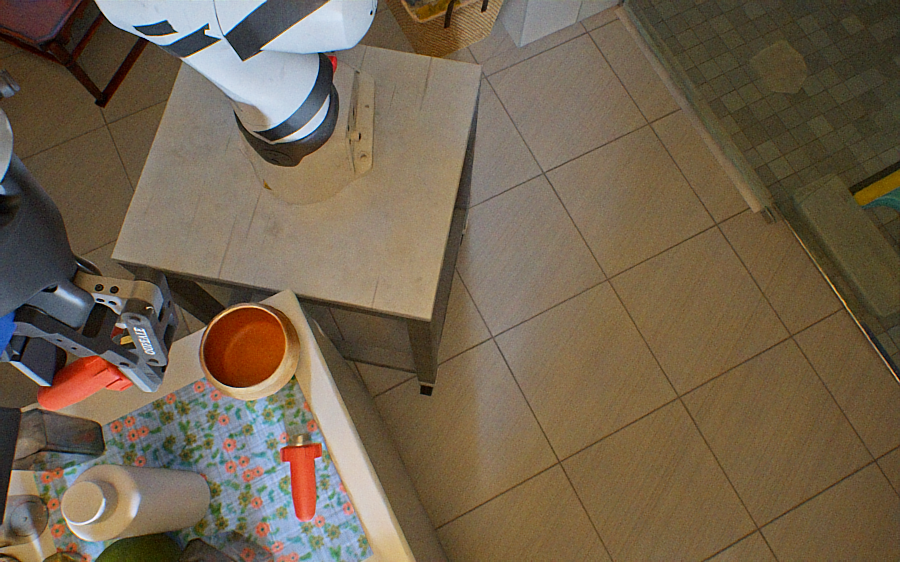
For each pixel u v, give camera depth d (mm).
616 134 1681
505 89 1717
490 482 1427
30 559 591
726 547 1394
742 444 1455
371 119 936
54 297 292
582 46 1759
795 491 1427
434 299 869
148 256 882
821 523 1408
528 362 1505
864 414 1477
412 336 981
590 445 1453
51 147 1658
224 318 619
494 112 1697
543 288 1557
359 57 977
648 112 1701
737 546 1393
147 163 923
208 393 634
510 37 1765
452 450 1446
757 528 1405
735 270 1575
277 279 874
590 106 1704
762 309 1547
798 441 1458
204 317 1167
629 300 1550
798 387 1493
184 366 644
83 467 613
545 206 1620
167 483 514
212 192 911
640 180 1643
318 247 888
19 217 259
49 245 277
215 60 644
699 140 1677
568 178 1643
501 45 1757
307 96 724
